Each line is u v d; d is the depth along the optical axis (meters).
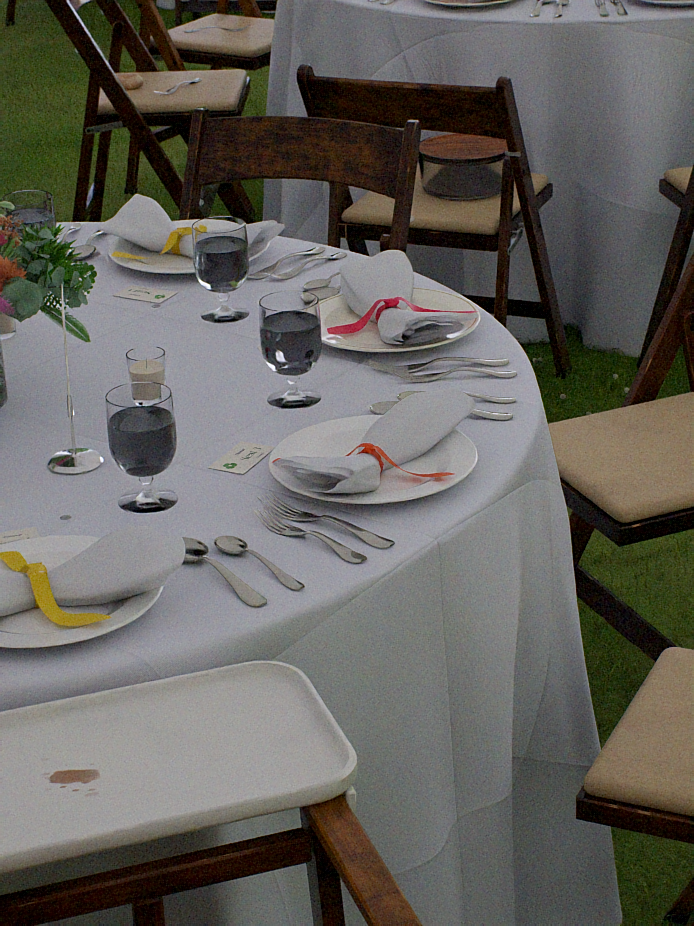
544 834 2.835
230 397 2.782
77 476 2.575
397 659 2.365
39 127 6.903
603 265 4.829
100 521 2.458
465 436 2.580
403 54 4.845
